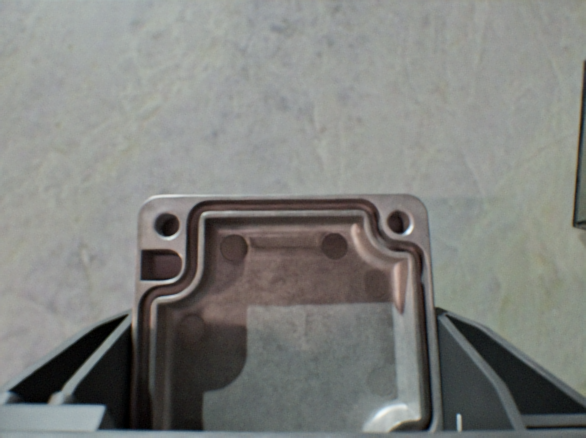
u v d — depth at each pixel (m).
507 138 0.173
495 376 0.082
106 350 0.093
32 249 0.155
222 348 0.114
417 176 0.168
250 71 0.172
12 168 0.160
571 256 0.165
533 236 0.166
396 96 0.174
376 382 0.115
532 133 0.174
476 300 0.160
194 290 0.109
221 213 0.112
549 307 0.161
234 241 0.120
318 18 0.178
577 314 0.161
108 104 0.166
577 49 0.183
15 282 0.152
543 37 0.183
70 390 0.078
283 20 0.177
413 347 0.110
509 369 0.100
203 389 0.112
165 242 0.109
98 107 0.166
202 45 0.173
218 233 0.120
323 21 0.178
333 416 0.113
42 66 0.168
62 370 0.100
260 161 0.166
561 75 0.180
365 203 0.117
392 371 0.116
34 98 0.165
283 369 0.114
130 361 0.106
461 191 0.168
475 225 0.166
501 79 0.178
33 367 0.094
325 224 0.121
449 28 0.181
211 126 0.167
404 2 0.182
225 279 0.118
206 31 0.174
